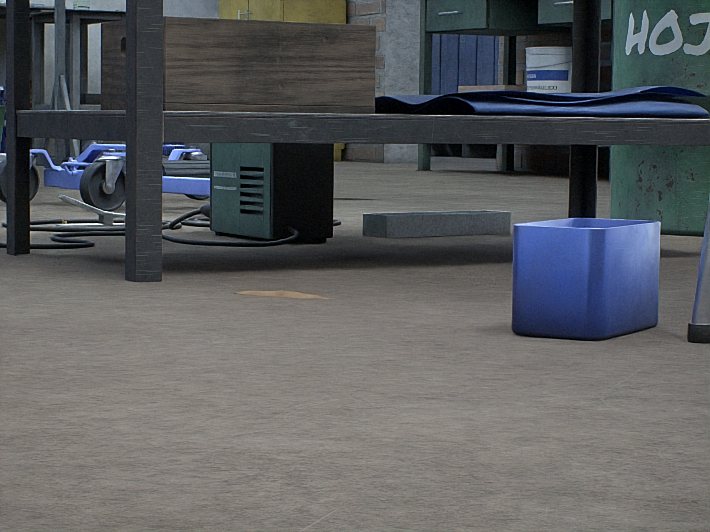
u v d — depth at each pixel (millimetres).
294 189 3299
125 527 992
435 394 1492
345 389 1513
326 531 989
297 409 1405
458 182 6795
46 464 1170
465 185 6479
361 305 2206
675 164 3685
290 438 1277
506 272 2722
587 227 2060
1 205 4577
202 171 4489
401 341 1850
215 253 3032
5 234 3451
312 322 2013
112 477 1130
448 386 1538
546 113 2914
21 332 1884
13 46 2900
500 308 2192
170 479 1126
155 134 2473
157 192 2481
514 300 1913
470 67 12395
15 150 2913
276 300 2254
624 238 1907
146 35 2456
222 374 1593
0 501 1055
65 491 1086
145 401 1435
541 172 8341
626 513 1045
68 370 1606
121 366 1636
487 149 11619
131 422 1335
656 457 1222
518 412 1405
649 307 1983
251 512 1034
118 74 2772
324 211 3334
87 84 10089
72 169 4604
